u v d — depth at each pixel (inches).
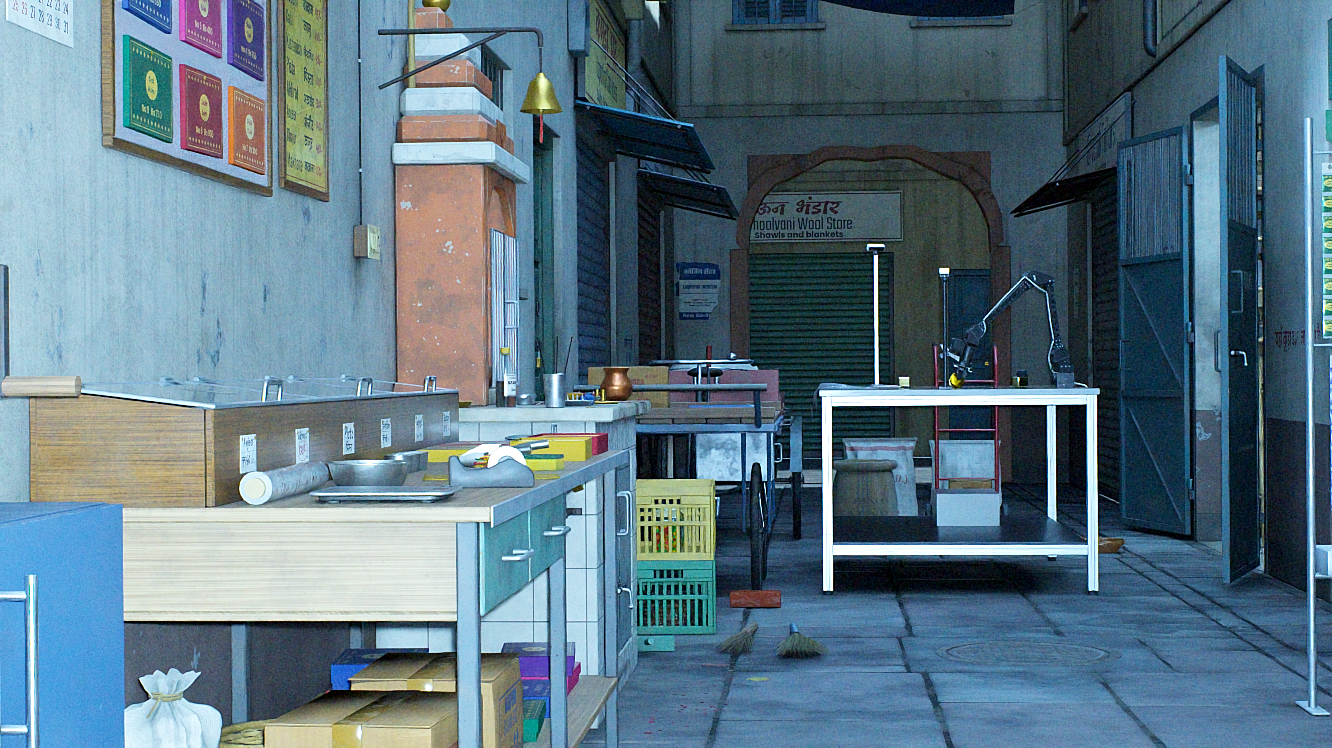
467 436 228.28
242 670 166.73
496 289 263.37
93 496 124.61
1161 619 321.74
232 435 128.12
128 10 146.19
